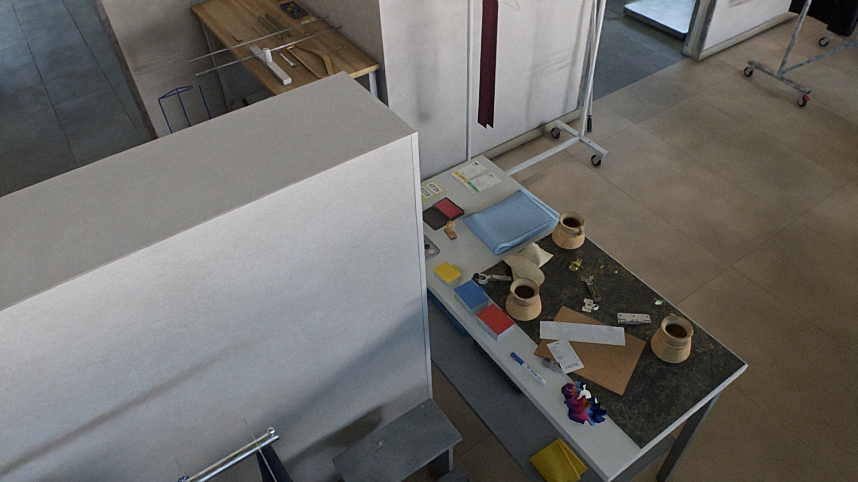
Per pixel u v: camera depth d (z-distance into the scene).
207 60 3.910
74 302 1.212
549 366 1.790
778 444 2.473
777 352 2.791
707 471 2.407
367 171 1.474
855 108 4.182
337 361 1.866
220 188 1.363
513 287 1.893
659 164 3.809
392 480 1.929
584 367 1.791
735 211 3.479
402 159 1.520
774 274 3.129
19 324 1.168
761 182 3.652
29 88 4.800
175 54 3.768
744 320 2.928
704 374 1.762
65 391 1.327
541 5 3.387
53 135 4.301
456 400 2.681
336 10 3.213
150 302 1.323
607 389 1.740
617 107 4.283
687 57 4.755
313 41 3.241
